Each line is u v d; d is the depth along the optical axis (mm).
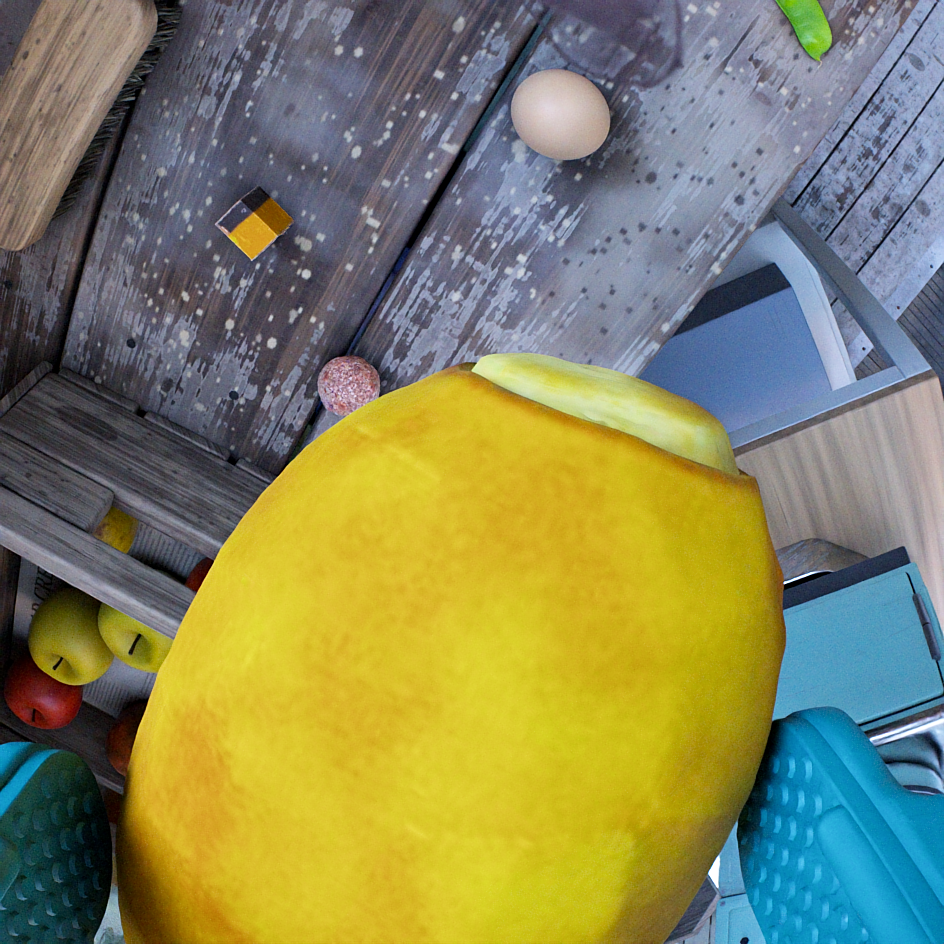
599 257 323
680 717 67
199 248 373
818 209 927
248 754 76
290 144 322
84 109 283
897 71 698
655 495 69
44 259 397
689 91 253
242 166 335
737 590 69
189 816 81
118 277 396
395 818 71
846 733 72
